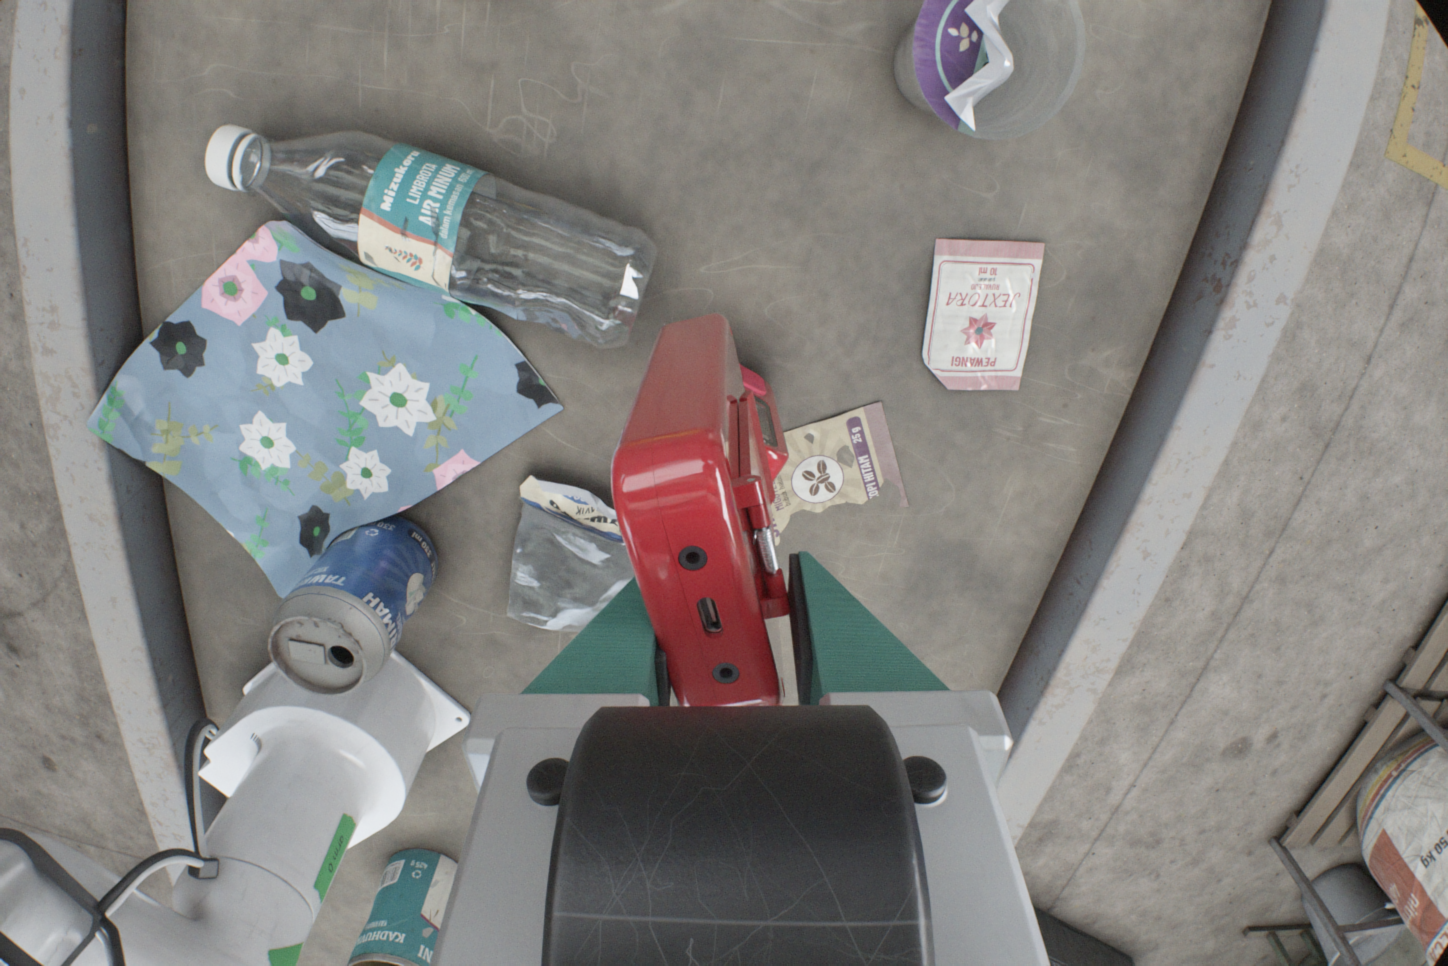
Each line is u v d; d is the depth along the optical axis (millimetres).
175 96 358
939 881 77
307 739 453
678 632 135
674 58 357
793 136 373
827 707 80
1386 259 1152
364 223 335
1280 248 355
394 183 332
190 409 438
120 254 390
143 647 473
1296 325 1211
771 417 368
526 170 381
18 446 1316
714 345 181
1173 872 1882
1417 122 1041
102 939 275
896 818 62
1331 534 1403
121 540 436
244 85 358
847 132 372
